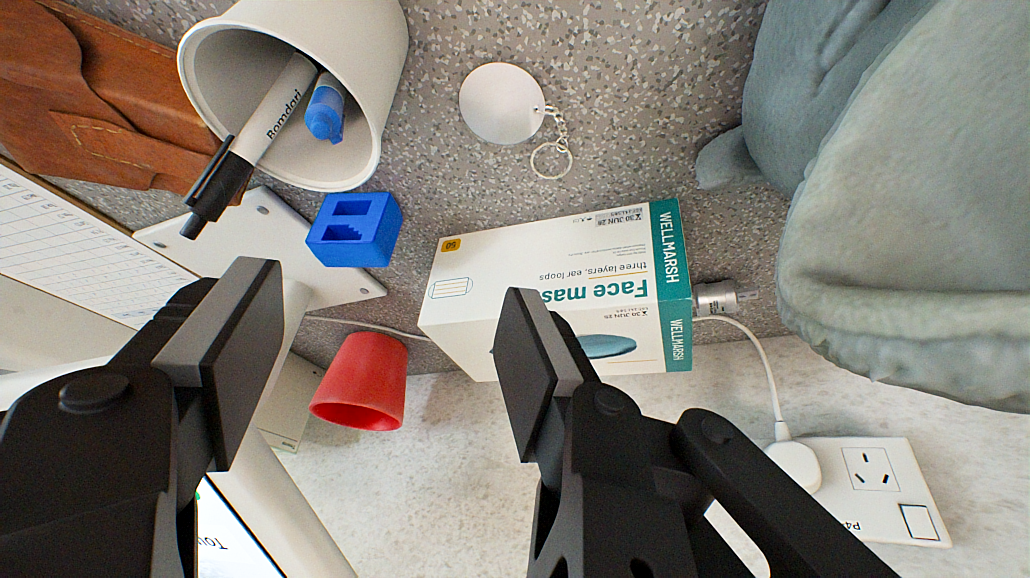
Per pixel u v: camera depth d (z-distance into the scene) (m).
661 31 0.205
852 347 0.094
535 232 0.318
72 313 0.568
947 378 0.081
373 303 0.453
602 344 0.330
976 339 0.078
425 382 0.607
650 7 0.197
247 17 0.145
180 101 0.223
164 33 0.231
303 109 0.212
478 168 0.286
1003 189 0.091
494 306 0.293
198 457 0.060
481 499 0.482
